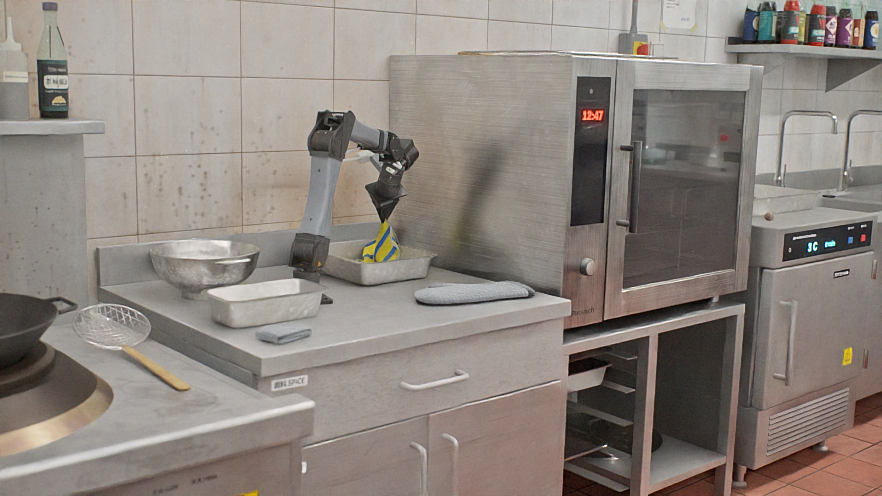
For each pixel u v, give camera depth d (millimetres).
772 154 4492
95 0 2414
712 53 4086
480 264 2782
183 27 2571
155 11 2516
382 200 2743
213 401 1803
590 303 2639
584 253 2594
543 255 2595
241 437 1622
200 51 2611
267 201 2808
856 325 3546
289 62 2791
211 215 2700
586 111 2519
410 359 2185
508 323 2343
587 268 2576
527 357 2433
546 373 2488
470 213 2795
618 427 3342
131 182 2539
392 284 2612
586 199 2567
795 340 3277
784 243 3143
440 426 2274
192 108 2619
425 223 2949
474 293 2417
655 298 2825
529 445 2484
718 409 3335
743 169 3024
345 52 2908
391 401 2166
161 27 2532
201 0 2593
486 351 2337
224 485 1673
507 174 2669
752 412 3237
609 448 2973
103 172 2487
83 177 2416
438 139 2870
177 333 2179
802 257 3229
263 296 2281
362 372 2102
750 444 3254
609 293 2686
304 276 2399
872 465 3592
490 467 2403
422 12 3073
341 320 2216
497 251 2725
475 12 3214
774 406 3252
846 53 4195
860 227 3459
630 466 3088
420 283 2634
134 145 2530
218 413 1637
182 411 1746
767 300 3162
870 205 4287
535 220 2606
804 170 4677
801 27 4044
